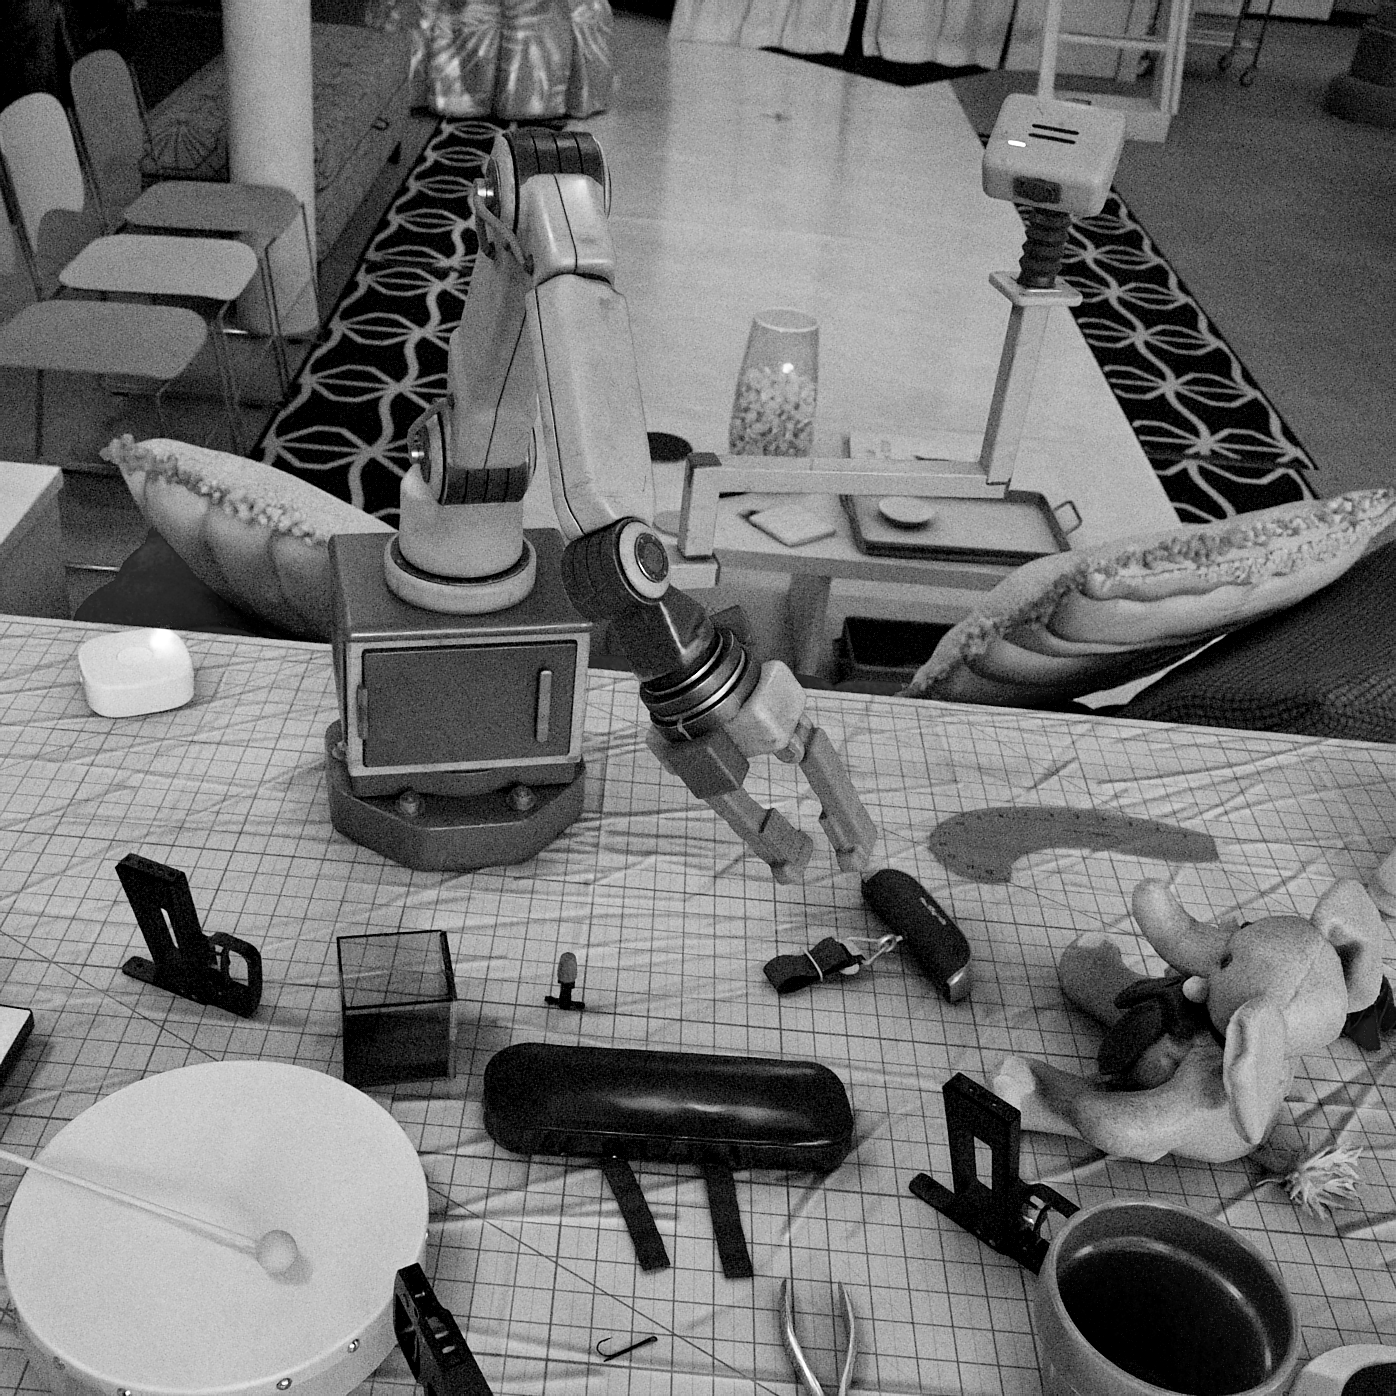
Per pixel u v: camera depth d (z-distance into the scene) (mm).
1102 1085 1177
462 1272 1049
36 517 2302
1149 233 6557
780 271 5780
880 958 1335
